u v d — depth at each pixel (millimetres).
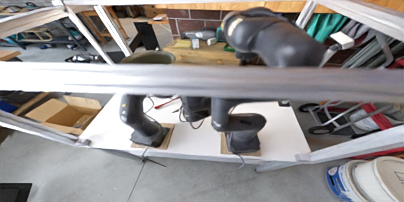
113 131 729
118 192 1122
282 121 738
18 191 1042
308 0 658
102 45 3260
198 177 1181
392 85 153
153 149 650
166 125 733
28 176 1233
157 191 1118
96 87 206
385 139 331
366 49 1058
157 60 962
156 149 650
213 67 190
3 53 1410
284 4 863
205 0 508
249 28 270
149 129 573
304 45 196
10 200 981
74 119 1608
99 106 1421
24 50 3206
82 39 3027
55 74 191
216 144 658
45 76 191
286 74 179
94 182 1180
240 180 1154
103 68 199
